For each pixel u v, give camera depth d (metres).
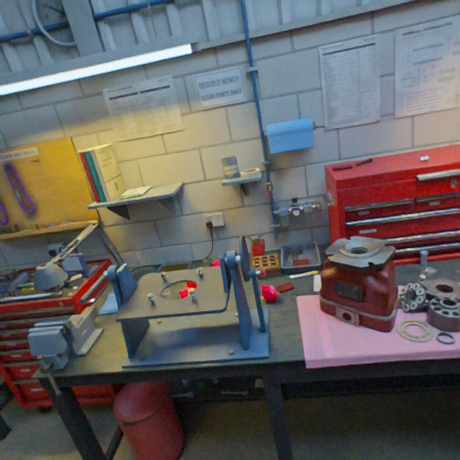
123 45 1.749
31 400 2.231
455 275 1.486
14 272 2.102
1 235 2.170
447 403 1.859
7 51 1.796
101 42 1.754
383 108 1.743
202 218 2.093
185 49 1.503
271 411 1.341
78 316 1.549
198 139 1.902
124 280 1.299
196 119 1.859
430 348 1.127
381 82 1.697
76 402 1.507
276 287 1.649
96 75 1.817
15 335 2.013
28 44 1.794
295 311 1.461
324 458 1.704
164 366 1.288
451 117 1.730
